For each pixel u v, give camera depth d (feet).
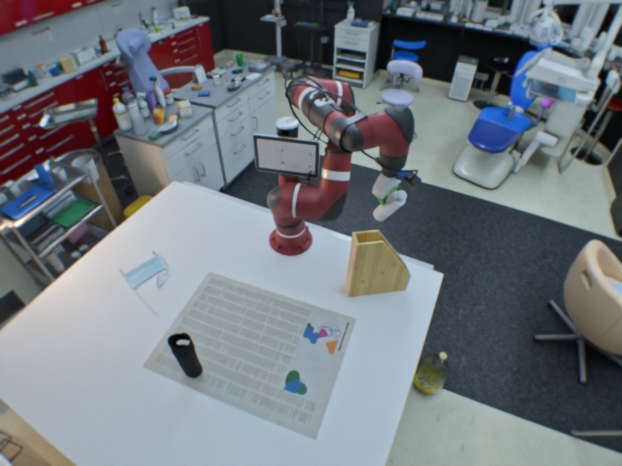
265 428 3.607
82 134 11.909
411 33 16.182
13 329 4.309
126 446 3.421
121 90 12.793
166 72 12.761
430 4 15.143
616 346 5.768
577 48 12.645
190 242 5.476
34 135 10.320
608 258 6.773
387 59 17.488
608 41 8.549
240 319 4.531
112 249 5.348
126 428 3.547
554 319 7.936
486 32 13.599
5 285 8.386
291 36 17.986
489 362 7.211
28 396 3.712
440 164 12.382
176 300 4.716
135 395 3.802
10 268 8.784
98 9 12.334
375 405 3.788
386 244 4.394
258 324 4.485
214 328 4.431
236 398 3.822
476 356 7.312
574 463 5.756
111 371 3.986
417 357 4.188
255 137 4.241
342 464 3.372
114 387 3.854
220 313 4.588
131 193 11.034
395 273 4.555
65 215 7.447
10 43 9.993
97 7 12.266
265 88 11.076
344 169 4.211
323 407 3.770
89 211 7.541
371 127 2.796
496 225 10.197
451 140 13.598
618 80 9.276
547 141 10.776
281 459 3.398
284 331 4.421
